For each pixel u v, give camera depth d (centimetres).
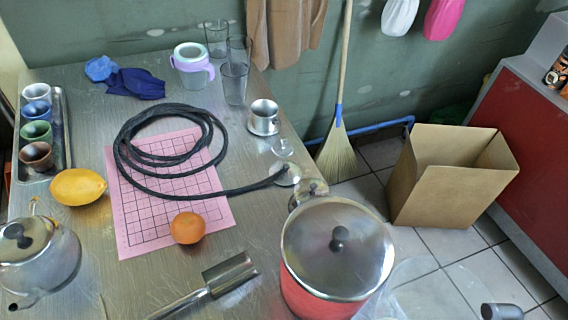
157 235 69.0
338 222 56.0
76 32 105.8
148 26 112.8
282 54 136.2
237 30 125.8
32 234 55.3
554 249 149.2
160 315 56.9
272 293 63.8
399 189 170.0
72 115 88.5
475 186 151.9
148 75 95.7
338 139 171.2
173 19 114.2
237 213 74.0
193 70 91.6
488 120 163.2
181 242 65.6
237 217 73.4
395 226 177.0
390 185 182.9
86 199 69.0
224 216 72.9
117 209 72.0
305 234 54.2
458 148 168.0
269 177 78.5
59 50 107.6
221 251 68.2
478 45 185.8
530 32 195.6
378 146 212.5
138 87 93.5
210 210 73.6
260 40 127.2
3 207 166.6
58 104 90.3
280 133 90.3
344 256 52.3
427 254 168.3
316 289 49.0
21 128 78.0
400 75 178.6
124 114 90.2
